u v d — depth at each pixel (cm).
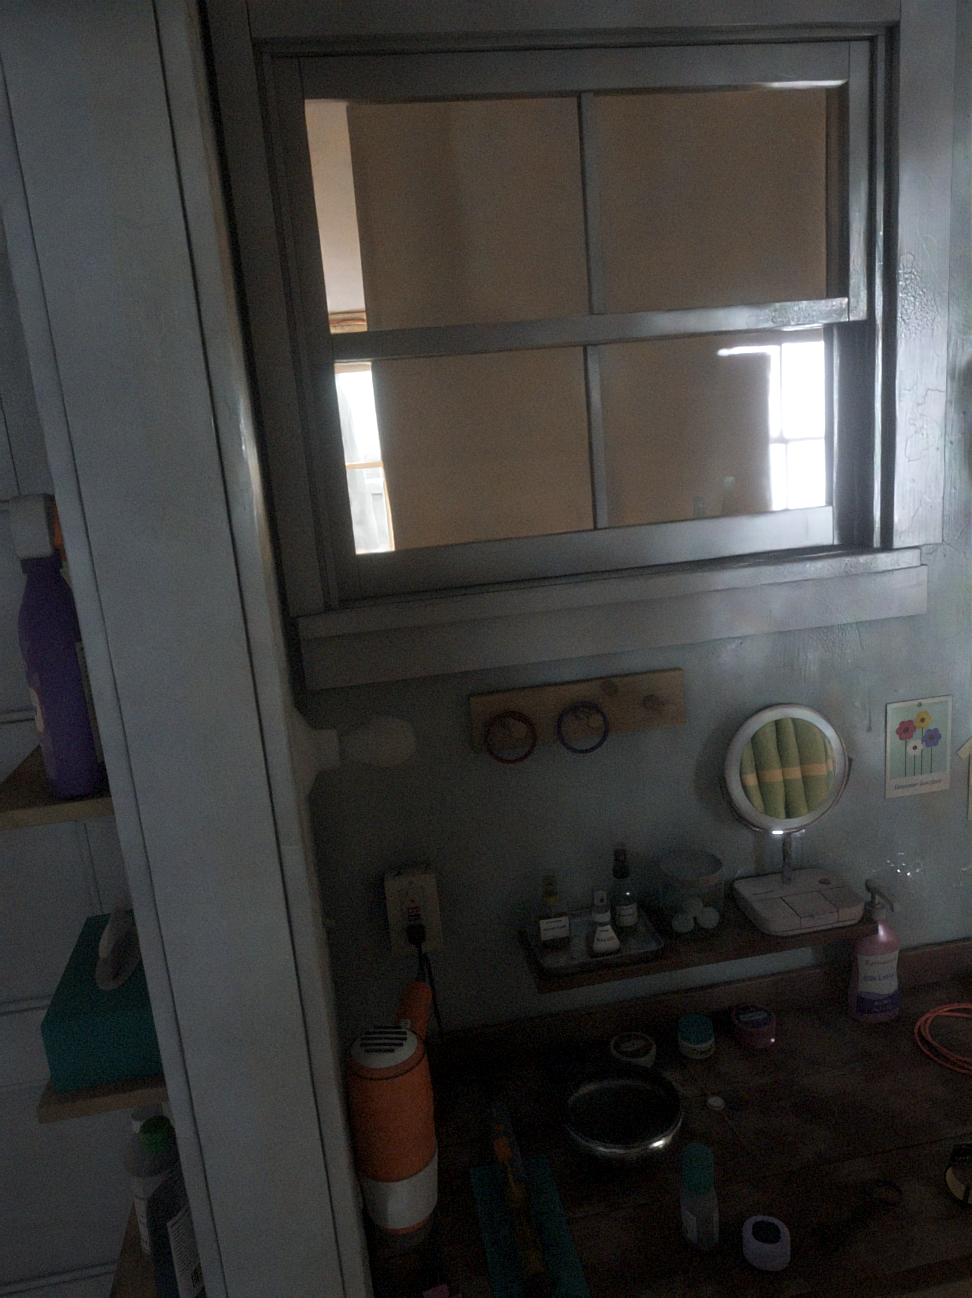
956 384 127.9
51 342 65.5
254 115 105.2
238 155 105.8
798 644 132.3
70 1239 128.9
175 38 62.8
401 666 121.7
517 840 131.4
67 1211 127.9
